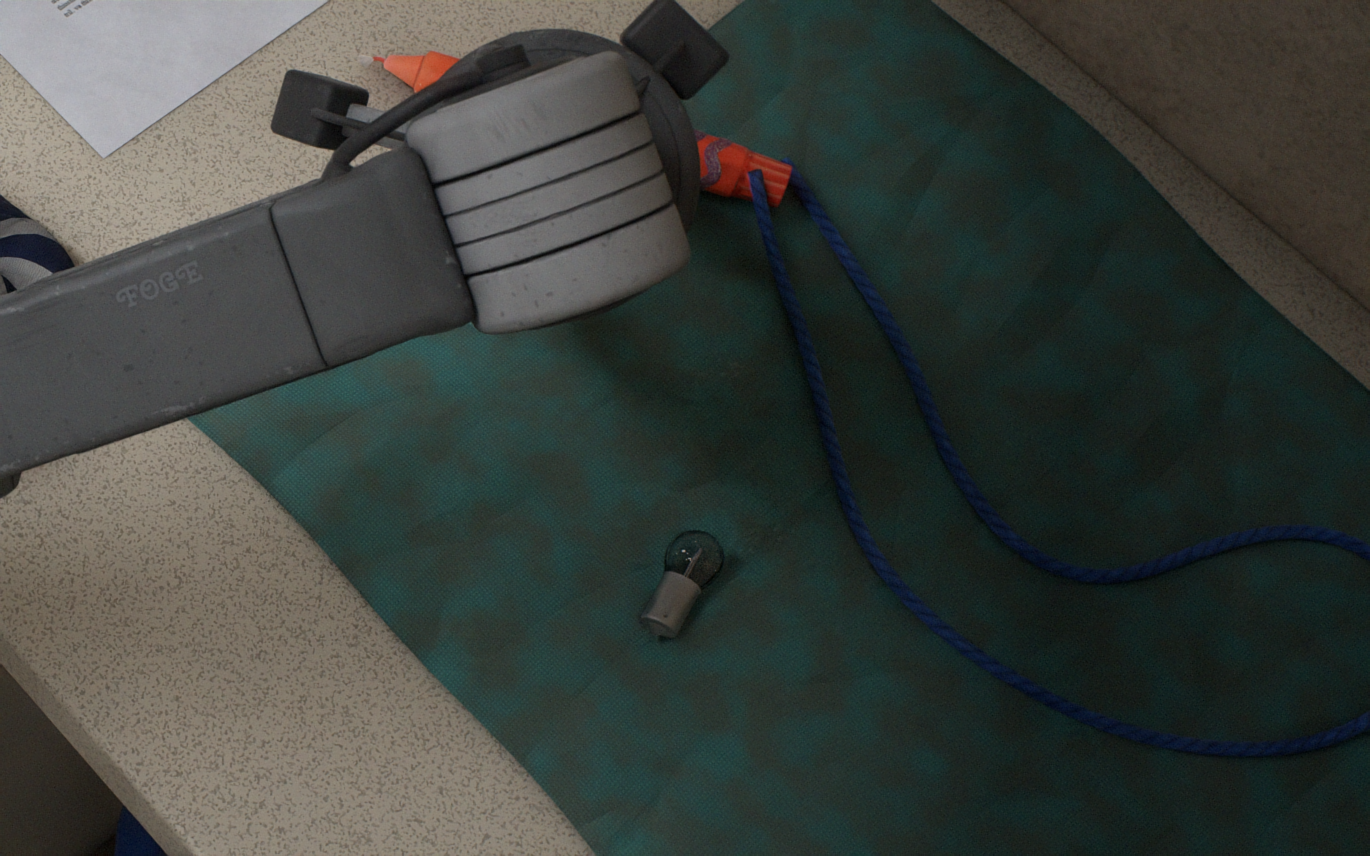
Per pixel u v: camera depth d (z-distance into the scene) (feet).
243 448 3.264
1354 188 3.336
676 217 2.383
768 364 3.355
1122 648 3.192
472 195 2.351
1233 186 3.511
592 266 2.323
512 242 2.340
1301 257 3.469
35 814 5.353
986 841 3.071
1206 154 3.515
